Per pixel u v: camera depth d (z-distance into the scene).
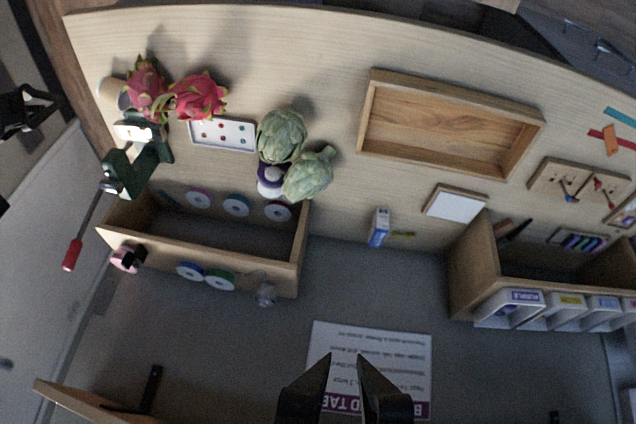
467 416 0.592
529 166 0.559
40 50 1.221
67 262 0.458
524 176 0.582
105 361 0.598
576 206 0.618
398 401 0.145
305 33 0.432
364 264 0.830
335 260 0.831
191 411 0.564
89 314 1.999
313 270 0.808
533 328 0.647
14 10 0.970
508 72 0.421
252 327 0.700
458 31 0.404
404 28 0.403
